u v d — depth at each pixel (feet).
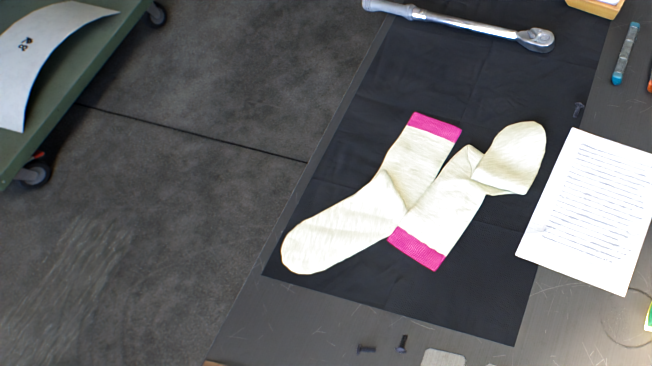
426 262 2.262
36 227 5.539
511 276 2.243
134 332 5.080
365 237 2.310
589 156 2.491
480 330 2.148
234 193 5.705
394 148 2.479
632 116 2.589
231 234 5.505
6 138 5.514
